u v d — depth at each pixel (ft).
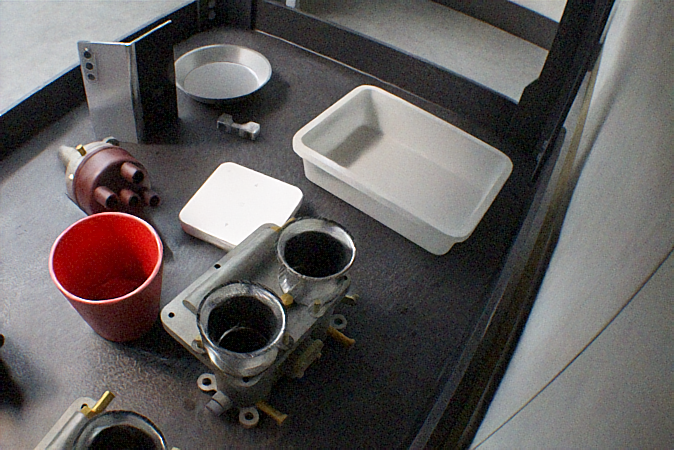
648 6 1.850
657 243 0.727
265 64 2.619
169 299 1.784
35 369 1.532
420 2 4.901
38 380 1.508
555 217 2.471
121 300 1.405
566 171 2.973
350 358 1.695
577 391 0.764
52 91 2.269
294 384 1.616
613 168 1.419
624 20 2.779
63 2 4.451
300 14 2.822
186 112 2.475
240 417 1.494
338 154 2.350
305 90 2.670
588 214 1.522
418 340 1.759
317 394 1.599
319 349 1.558
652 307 0.623
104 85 2.076
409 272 1.954
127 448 1.175
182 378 1.590
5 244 1.855
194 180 2.177
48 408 1.449
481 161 2.230
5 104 3.348
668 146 0.883
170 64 2.201
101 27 4.121
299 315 1.473
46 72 3.634
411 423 1.545
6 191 2.040
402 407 1.585
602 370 0.700
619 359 0.652
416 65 2.620
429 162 2.372
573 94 2.024
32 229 1.921
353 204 2.135
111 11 4.327
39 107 2.241
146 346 1.652
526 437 0.896
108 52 1.952
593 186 1.662
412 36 4.376
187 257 1.912
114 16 4.262
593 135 2.281
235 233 1.920
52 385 1.505
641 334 0.615
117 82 2.059
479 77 4.039
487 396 1.619
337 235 1.508
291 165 2.286
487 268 1.994
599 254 1.122
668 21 1.290
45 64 3.708
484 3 4.649
